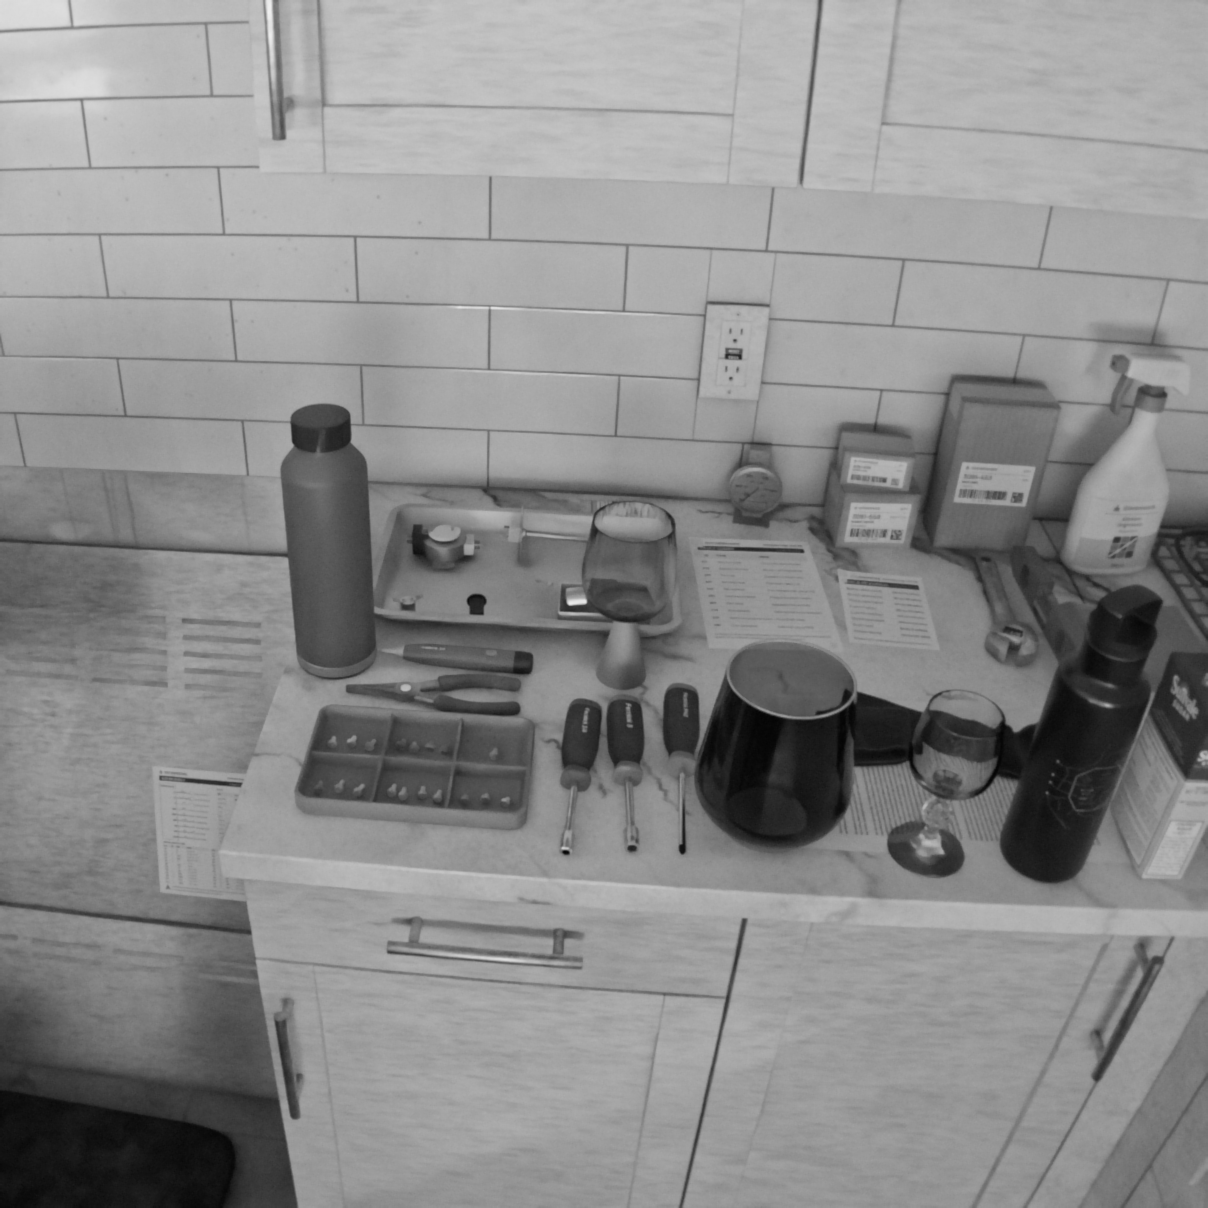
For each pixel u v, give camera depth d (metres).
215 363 1.496
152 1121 1.773
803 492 1.496
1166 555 1.405
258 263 1.419
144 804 1.763
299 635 1.218
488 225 1.363
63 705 1.733
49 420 1.567
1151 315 1.315
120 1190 1.676
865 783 1.090
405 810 1.048
